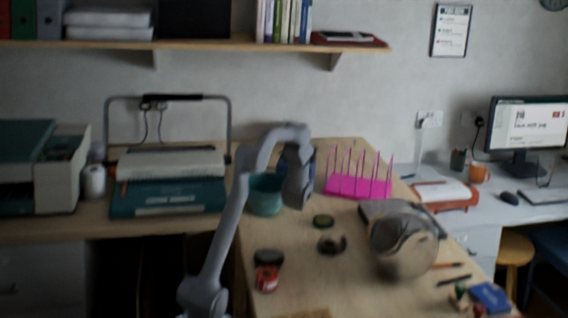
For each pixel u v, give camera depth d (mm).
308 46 2124
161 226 1666
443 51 2638
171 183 1850
